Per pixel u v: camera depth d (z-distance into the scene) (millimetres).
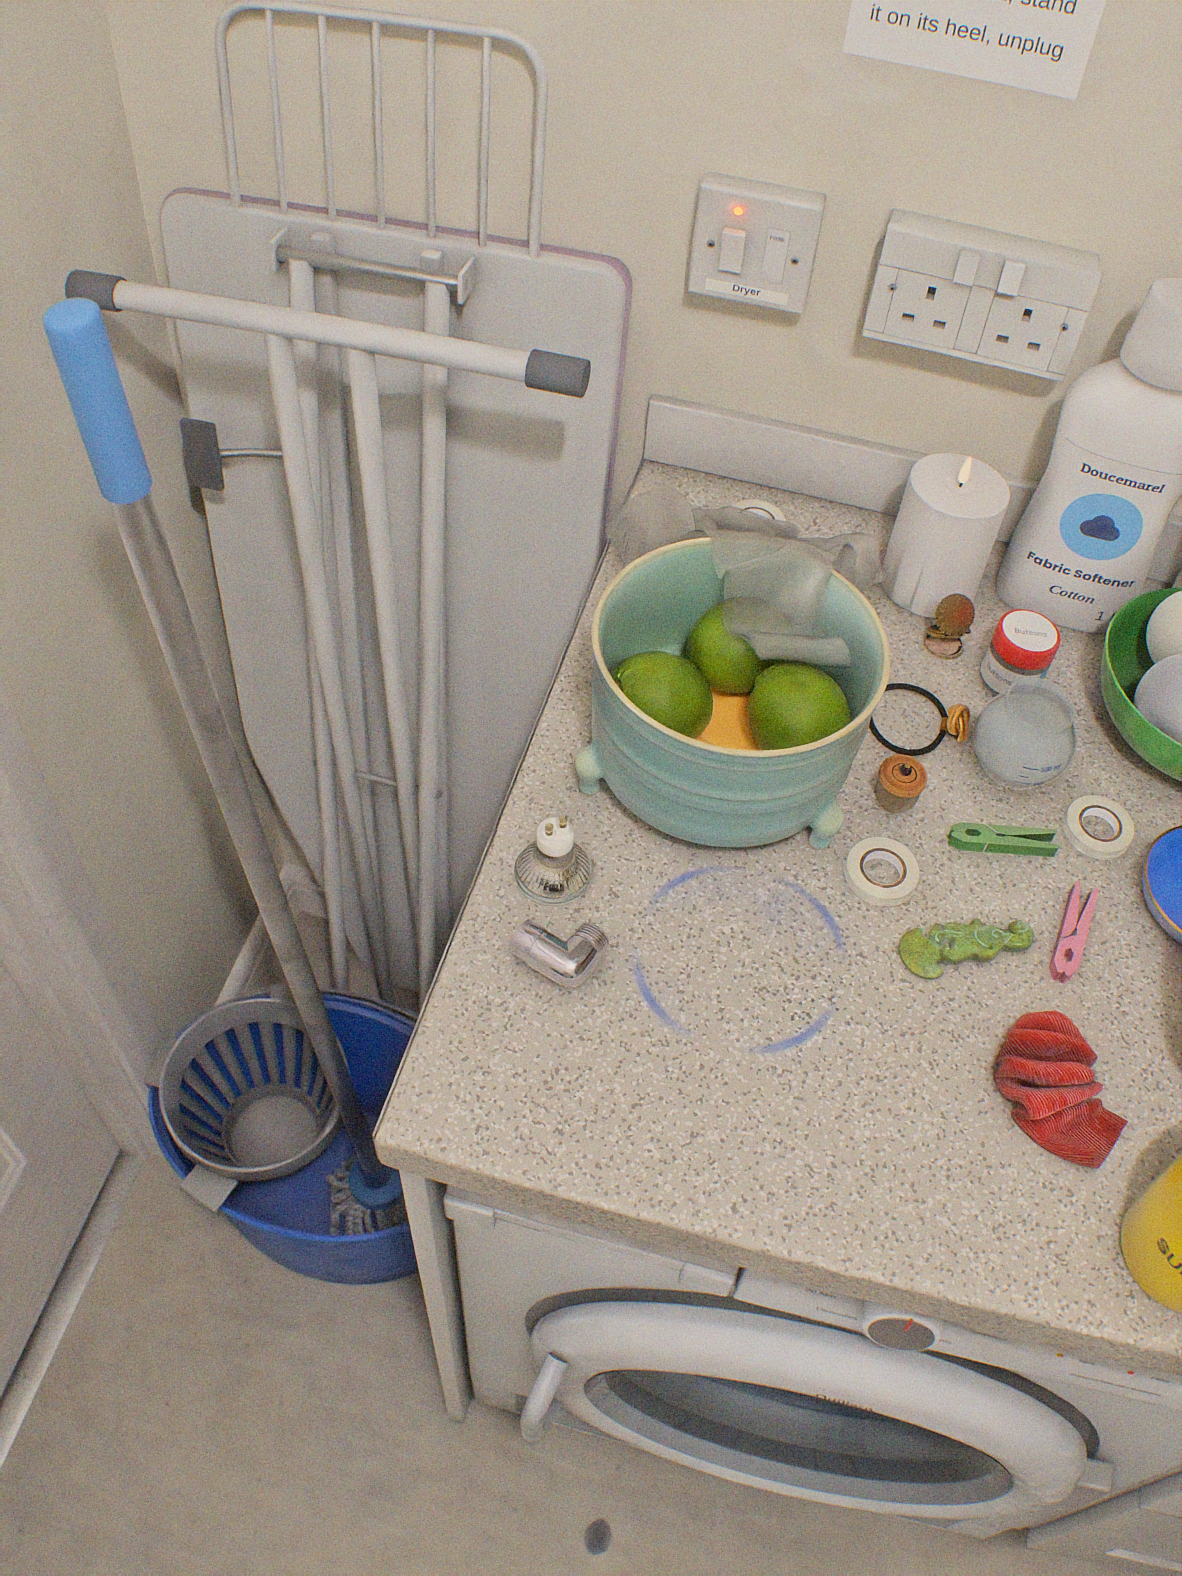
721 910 809
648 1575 1345
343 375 1051
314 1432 1420
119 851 1277
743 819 783
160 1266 1525
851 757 784
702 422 1024
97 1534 1337
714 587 859
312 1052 1458
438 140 906
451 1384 1275
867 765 885
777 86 811
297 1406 1436
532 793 857
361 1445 1414
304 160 945
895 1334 781
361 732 1360
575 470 1060
